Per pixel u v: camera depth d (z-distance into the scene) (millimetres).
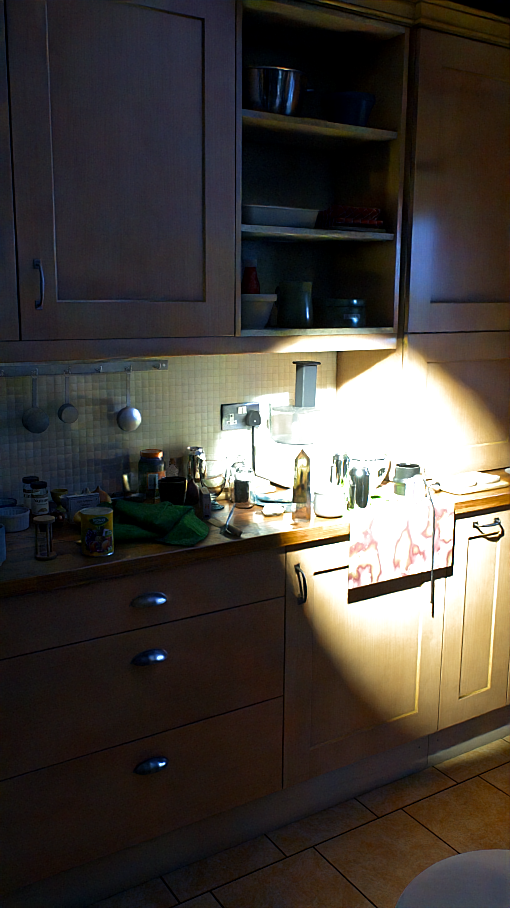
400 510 2323
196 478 2567
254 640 2137
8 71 1834
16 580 1745
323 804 2427
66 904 2009
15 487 2337
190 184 2120
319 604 2246
